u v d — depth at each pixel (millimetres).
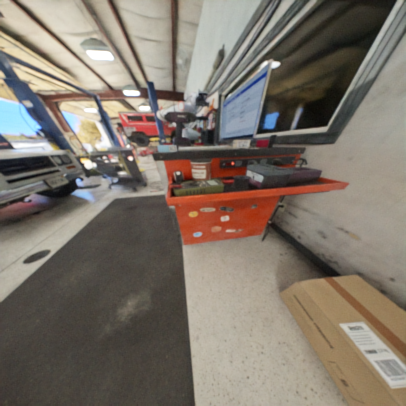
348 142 671
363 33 1337
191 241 1012
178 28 3669
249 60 1282
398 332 452
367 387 391
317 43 1455
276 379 507
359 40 1430
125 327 662
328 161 773
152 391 488
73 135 8313
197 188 397
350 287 593
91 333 645
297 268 944
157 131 7007
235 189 462
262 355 565
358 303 534
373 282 666
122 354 577
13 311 742
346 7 1067
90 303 769
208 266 981
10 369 547
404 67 481
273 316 689
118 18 3429
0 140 2323
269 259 1023
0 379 524
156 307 740
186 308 732
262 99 689
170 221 1564
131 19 3421
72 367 547
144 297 790
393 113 521
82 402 471
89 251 1152
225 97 2114
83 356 575
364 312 506
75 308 747
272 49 1079
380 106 550
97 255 1107
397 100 507
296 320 662
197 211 792
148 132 6920
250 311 713
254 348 585
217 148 639
